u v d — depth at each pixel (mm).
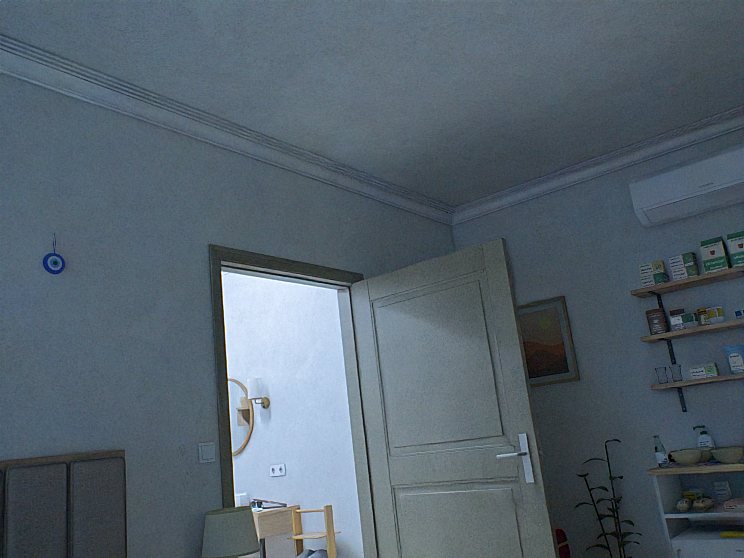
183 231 3066
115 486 2415
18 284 2426
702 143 4027
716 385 3820
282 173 3699
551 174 4488
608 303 4258
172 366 2847
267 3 2486
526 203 4703
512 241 4734
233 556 2571
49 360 2447
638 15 2836
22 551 2133
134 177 2928
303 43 2751
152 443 2688
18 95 2603
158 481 2669
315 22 2627
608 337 4232
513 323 3248
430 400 3493
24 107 2610
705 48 3162
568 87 3370
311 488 4761
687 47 3133
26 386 2363
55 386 2441
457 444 3366
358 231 4123
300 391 4944
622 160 4288
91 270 2662
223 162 3368
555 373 4408
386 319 3738
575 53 3068
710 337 3870
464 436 3342
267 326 5253
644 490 3991
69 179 2684
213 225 3215
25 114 2606
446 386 3443
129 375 2681
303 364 4959
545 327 4490
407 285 3673
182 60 2772
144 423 2682
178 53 2722
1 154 2494
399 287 3706
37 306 2461
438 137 3755
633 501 4021
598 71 3251
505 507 3161
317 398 4831
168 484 2700
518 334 3231
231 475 2939
